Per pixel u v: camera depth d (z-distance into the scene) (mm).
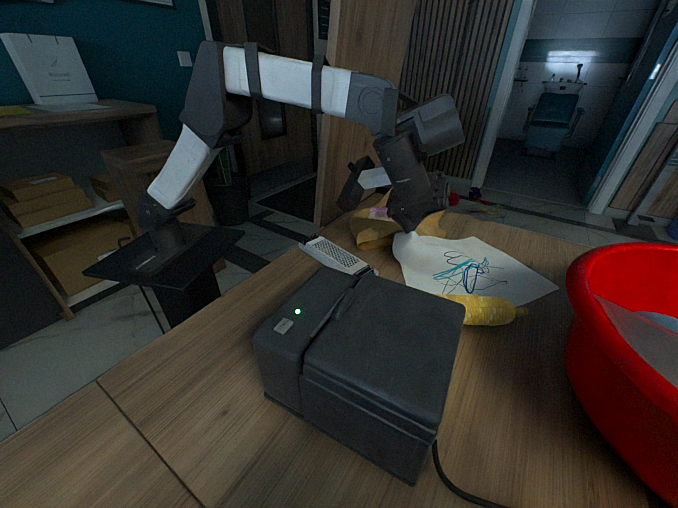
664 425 238
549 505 267
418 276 552
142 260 594
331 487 274
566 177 3398
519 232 713
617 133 2392
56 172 1342
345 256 570
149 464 287
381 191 2877
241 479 278
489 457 298
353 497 268
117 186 1328
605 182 2422
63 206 1282
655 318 396
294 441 307
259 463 289
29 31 1276
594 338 273
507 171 3546
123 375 367
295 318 299
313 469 286
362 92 367
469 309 426
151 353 395
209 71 381
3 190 1199
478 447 306
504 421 329
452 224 741
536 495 273
